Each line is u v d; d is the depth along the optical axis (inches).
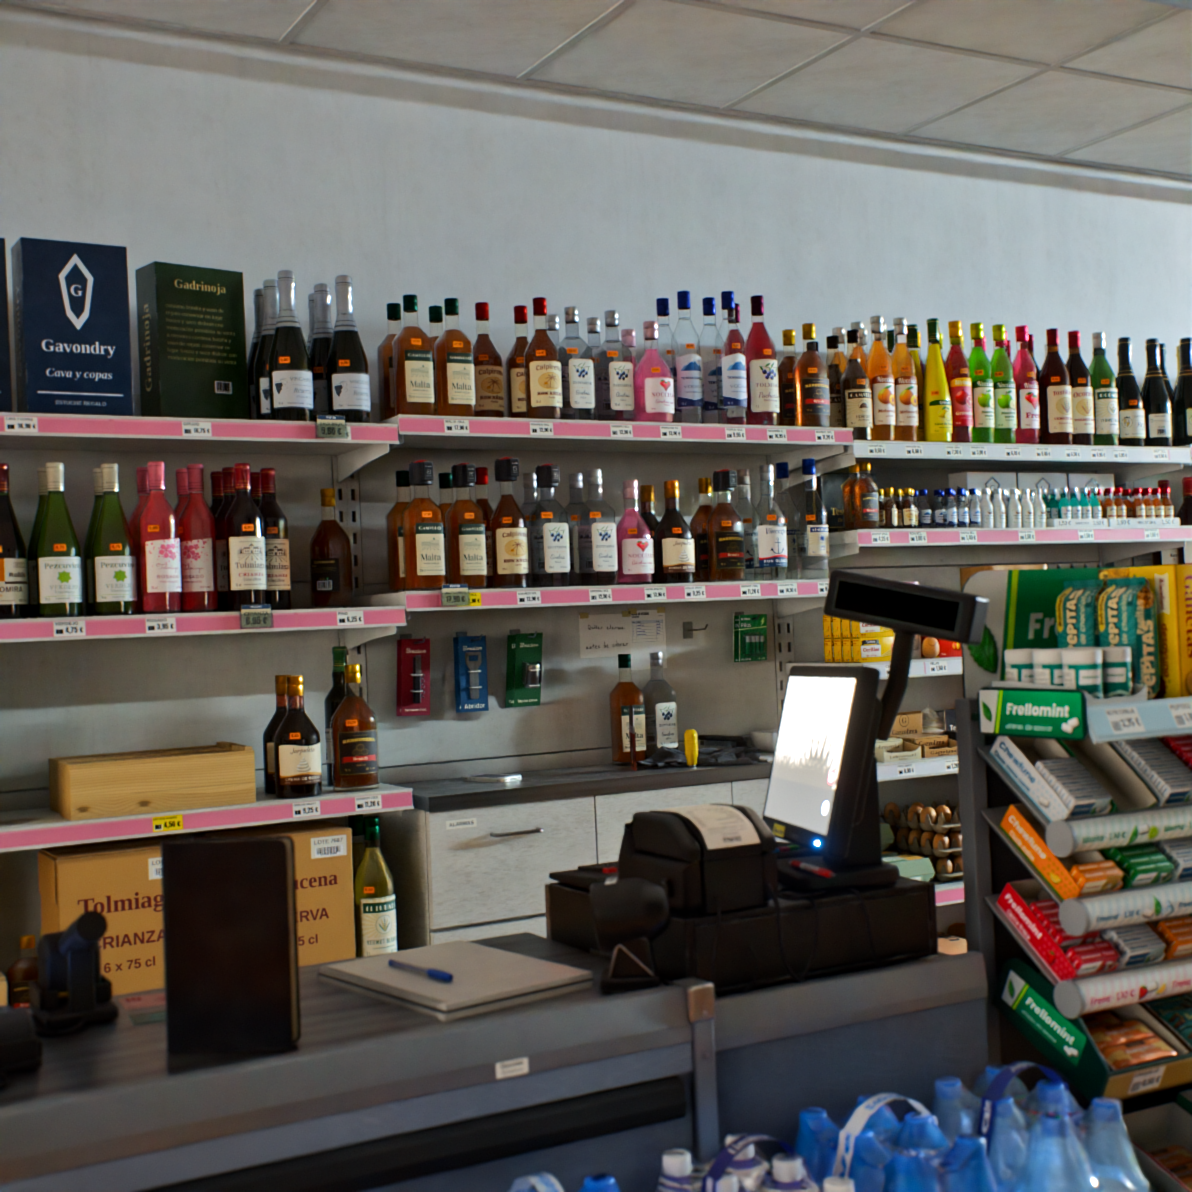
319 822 130.64
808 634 164.67
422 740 142.85
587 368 139.93
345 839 125.83
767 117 167.28
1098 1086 82.08
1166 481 181.98
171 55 136.94
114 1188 60.94
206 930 68.30
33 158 131.01
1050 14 142.57
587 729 151.30
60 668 127.62
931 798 172.09
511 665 146.62
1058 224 188.71
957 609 80.62
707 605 158.58
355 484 140.48
